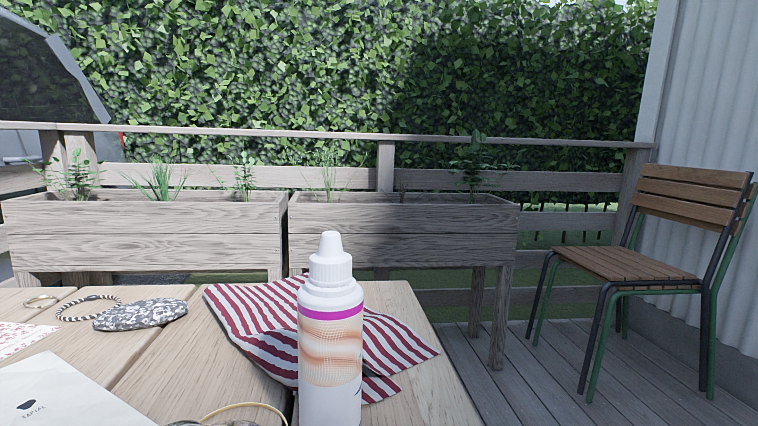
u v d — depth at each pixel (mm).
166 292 458
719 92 1506
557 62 3036
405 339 362
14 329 363
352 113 2880
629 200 1833
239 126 2795
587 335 1873
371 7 2782
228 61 2696
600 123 3163
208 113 2618
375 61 2824
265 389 292
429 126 2842
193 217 1275
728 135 1473
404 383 304
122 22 2597
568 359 1662
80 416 257
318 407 222
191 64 2632
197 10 2654
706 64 1562
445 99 2940
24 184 1403
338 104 2704
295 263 1356
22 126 1283
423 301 1888
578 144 1715
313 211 1322
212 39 2665
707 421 1315
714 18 1541
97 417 256
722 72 1498
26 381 290
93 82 2604
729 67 1473
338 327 212
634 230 1695
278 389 292
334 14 2770
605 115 3147
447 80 2771
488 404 1363
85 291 454
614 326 1972
